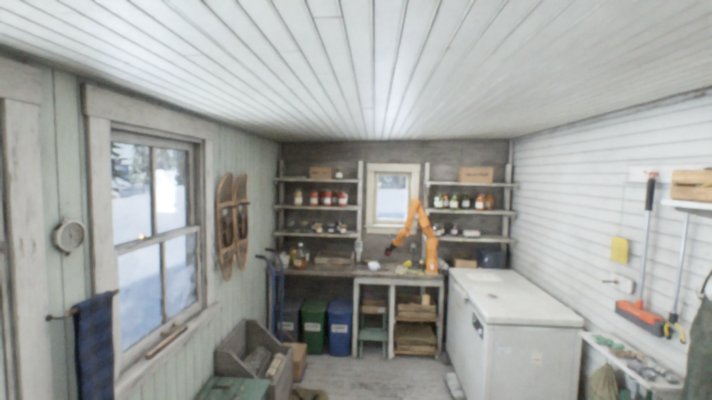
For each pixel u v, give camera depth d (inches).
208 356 84.66
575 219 92.97
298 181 142.84
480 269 125.33
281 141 138.26
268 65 42.51
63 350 44.40
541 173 112.49
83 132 46.64
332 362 125.96
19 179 37.61
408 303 138.04
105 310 45.96
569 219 95.78
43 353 40.89
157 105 62.33
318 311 128.20
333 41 35.04
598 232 83.46
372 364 125.26
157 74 45.48
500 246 140.78
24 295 38.48
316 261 126.36
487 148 138.17
